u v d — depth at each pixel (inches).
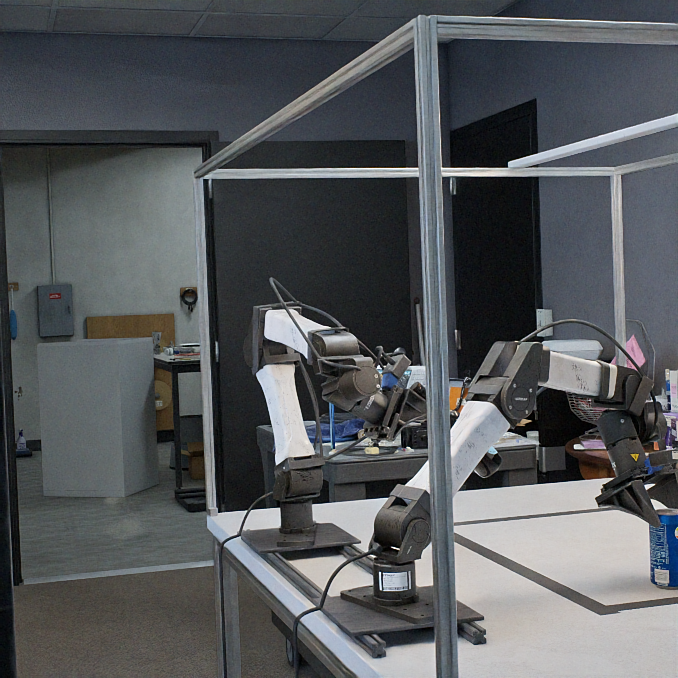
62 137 216.77
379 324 229.59
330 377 80.95
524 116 205.52
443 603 50.40
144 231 429.34
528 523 95.64
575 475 172.06
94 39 218.22
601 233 181.26
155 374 429.86
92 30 216.42
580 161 186.65
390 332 230.10
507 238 213.91
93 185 423.85
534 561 82.16
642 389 76.09
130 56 220.14
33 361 419.27
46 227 419.53
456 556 84.63
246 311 223.93
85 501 307.01
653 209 166.72
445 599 50.45
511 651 61.84
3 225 215.94
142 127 221.06
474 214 228.02
